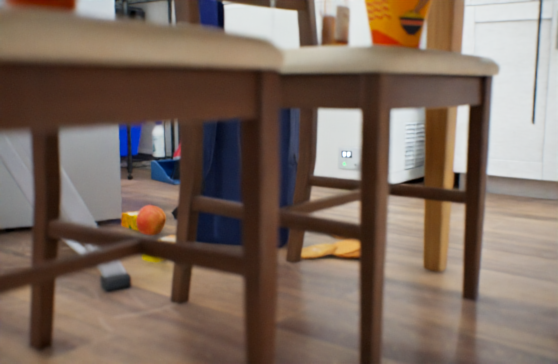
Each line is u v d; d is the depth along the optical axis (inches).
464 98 44.20
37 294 38.87
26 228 73.05
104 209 74.79
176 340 41.21
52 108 19.45
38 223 37.89
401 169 101.79
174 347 40.12
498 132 93.35
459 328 43.39
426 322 44.47
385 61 34.18
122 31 20.26
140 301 48.60
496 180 97.45
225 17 114.74
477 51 93.79
